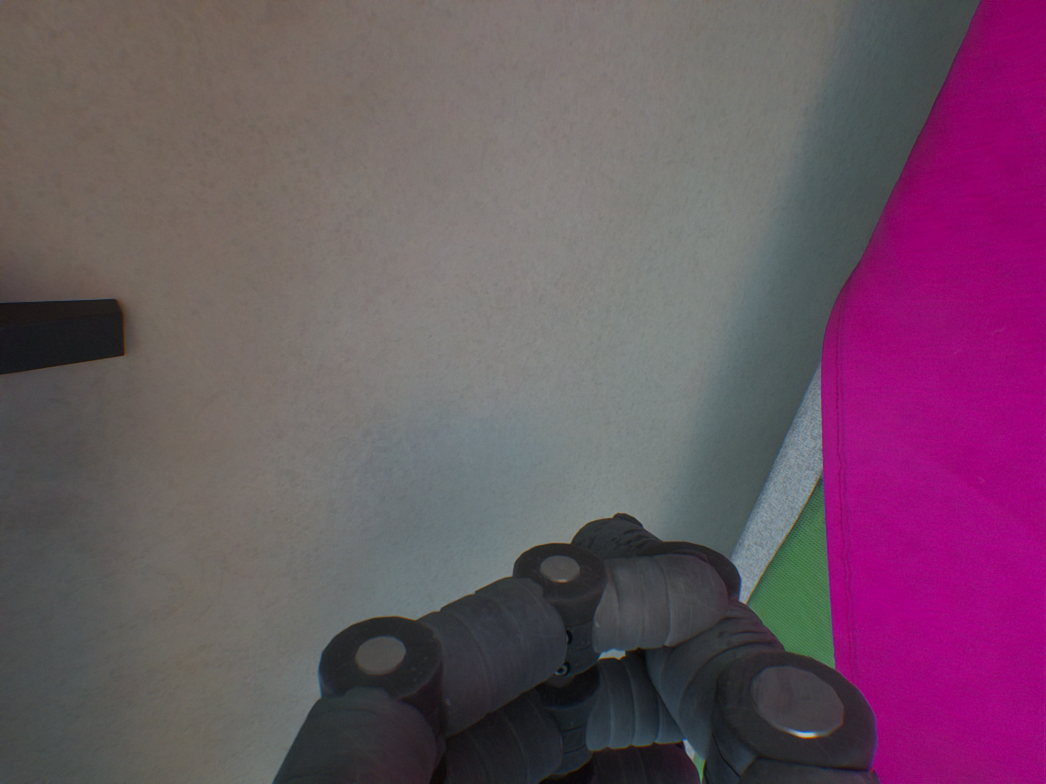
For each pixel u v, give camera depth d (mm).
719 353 515
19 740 351
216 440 329
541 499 485
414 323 357
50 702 350
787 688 114
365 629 113
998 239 286
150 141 256
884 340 325
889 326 323
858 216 525
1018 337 284
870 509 338
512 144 337
